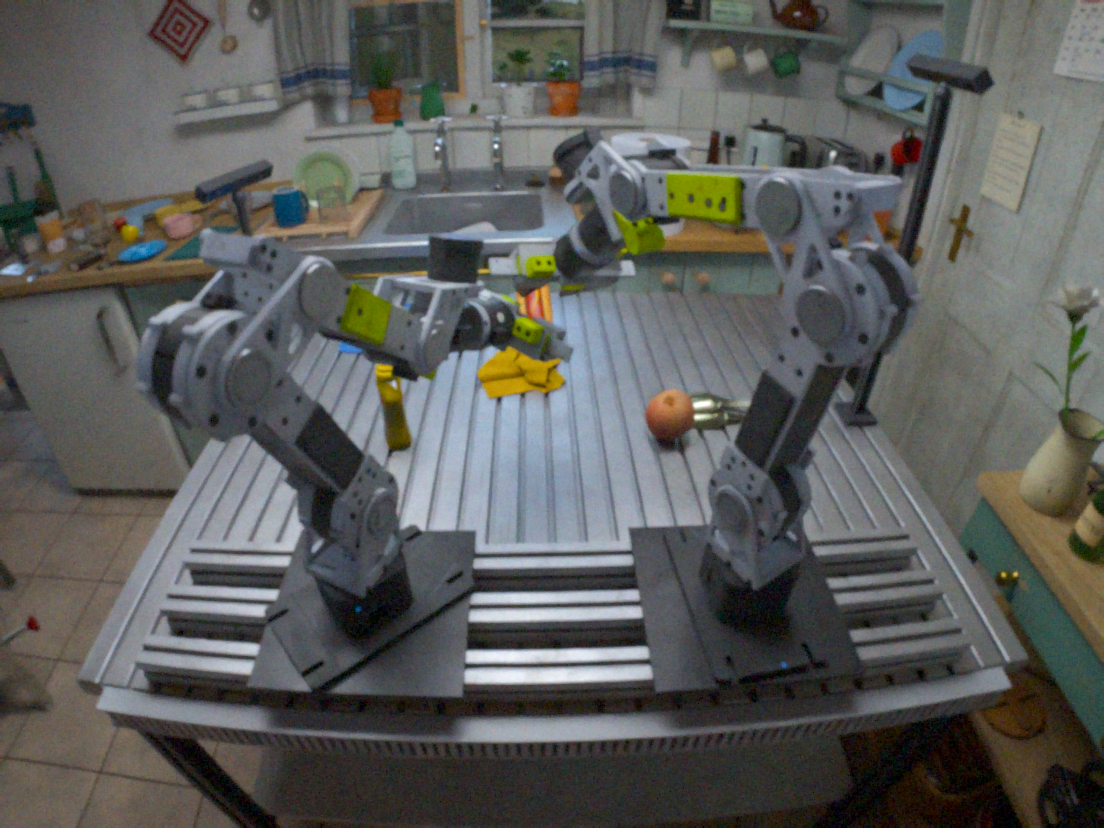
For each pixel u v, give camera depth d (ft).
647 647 2.024
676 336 4.108
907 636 2.007
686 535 2.381
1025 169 3.711
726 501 1.867
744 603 1.972
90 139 5.788
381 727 1.910
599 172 2.043
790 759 3.444
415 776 3.403
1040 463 2.572
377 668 1.927
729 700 1.979
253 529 2.646
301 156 6.187
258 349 1.233
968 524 3.035
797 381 1.515
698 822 3.789
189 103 5.451
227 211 5.688
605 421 3.316
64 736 4.013
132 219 5.307
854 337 1.322
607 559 2.353
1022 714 2.739
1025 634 3.158
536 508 2.772
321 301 1.383
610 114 6.294
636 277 5.194
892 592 2.169
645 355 3.897
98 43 5.187
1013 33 3.586
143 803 3.679
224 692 2.004
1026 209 3.792
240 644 1.995
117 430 5.756
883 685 1.986
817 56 5.731
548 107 6.219
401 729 1.907
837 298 1.300
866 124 5.733
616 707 1.973
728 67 5.422
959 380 4.778
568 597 2.204
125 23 5.115
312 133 5.947
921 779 3.387
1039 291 3.746
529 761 3.503
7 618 4.891
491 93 6.428
